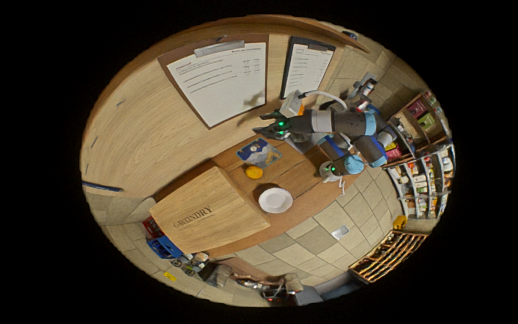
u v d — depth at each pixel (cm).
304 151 58.6
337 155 39.3
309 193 52.1
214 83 18.8
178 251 54.4
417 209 63.6
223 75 17.7
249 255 102.3
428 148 51.1
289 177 54.5
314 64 23.3
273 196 50.2
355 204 128.1
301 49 14.6
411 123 67.9
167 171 40.1
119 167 16.2
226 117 34.0
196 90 18.0
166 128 23.2
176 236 31.8
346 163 36.7
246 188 52.3
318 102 66.1
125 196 24.7
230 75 18.6
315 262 94.7
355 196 132.1
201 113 26.1
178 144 32.3
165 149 29.5
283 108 19.3
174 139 29.0
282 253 104.7
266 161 56.3
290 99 19.4
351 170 35.3
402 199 110.3
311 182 53.9
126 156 17.2
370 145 22.5
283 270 89.8
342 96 74.4
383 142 24.0
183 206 37.8
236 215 38.1
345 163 37.3
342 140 37.4
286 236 115.0
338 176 46.3
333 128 21.4
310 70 26.6
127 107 8.4
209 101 23.7
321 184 53.6
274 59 18.5
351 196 132.3
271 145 59.0
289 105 18.3
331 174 48.1
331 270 80.6
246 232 35.8
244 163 56.2
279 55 17.1
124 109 8.0
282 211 45.8
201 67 12.3
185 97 18.0
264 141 59.7
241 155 57.0
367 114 16.0
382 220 114.1
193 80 14.7
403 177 106.3
